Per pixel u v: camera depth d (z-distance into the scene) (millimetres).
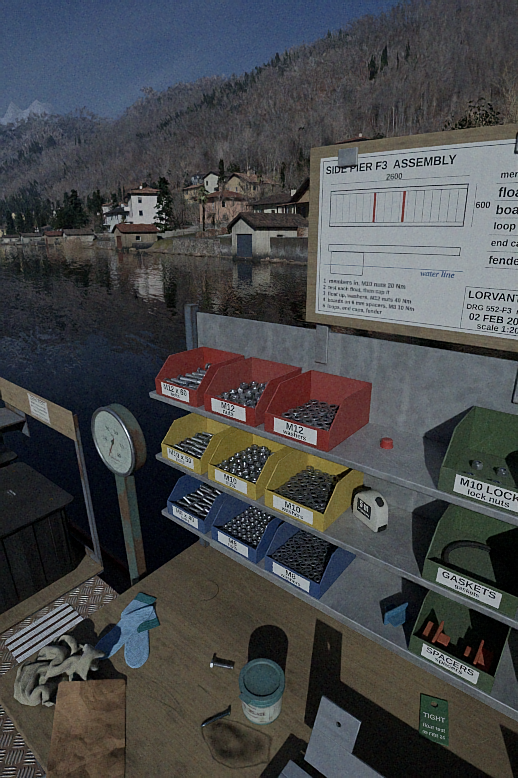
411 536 841
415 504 904
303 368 994
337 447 813
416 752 834
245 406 899
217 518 1107
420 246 740
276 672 917
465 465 737
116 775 795
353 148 760
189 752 840
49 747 841
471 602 684
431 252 731
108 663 1027
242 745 853
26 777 1236
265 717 880
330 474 1019
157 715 910
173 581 1285
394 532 853
